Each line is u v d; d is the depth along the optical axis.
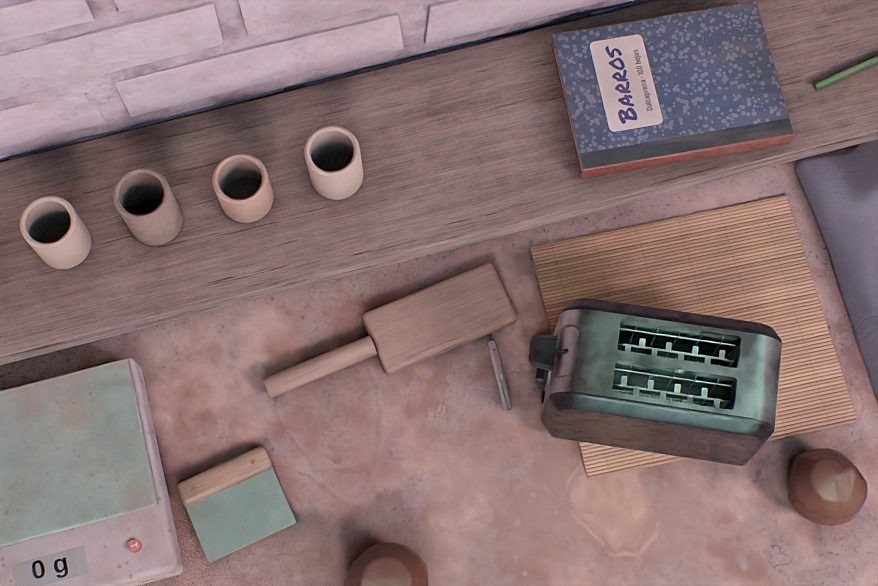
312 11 1.280
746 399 1.646
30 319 1.328
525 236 1.906
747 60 1.385
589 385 1.654
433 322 1.845
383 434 1.821
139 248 1.349
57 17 1.179
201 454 1.815
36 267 1.344
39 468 1.734
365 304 1.877
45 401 1.760
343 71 1.409
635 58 1.386
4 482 1.728
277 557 1.772
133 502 1.719
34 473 1.732
